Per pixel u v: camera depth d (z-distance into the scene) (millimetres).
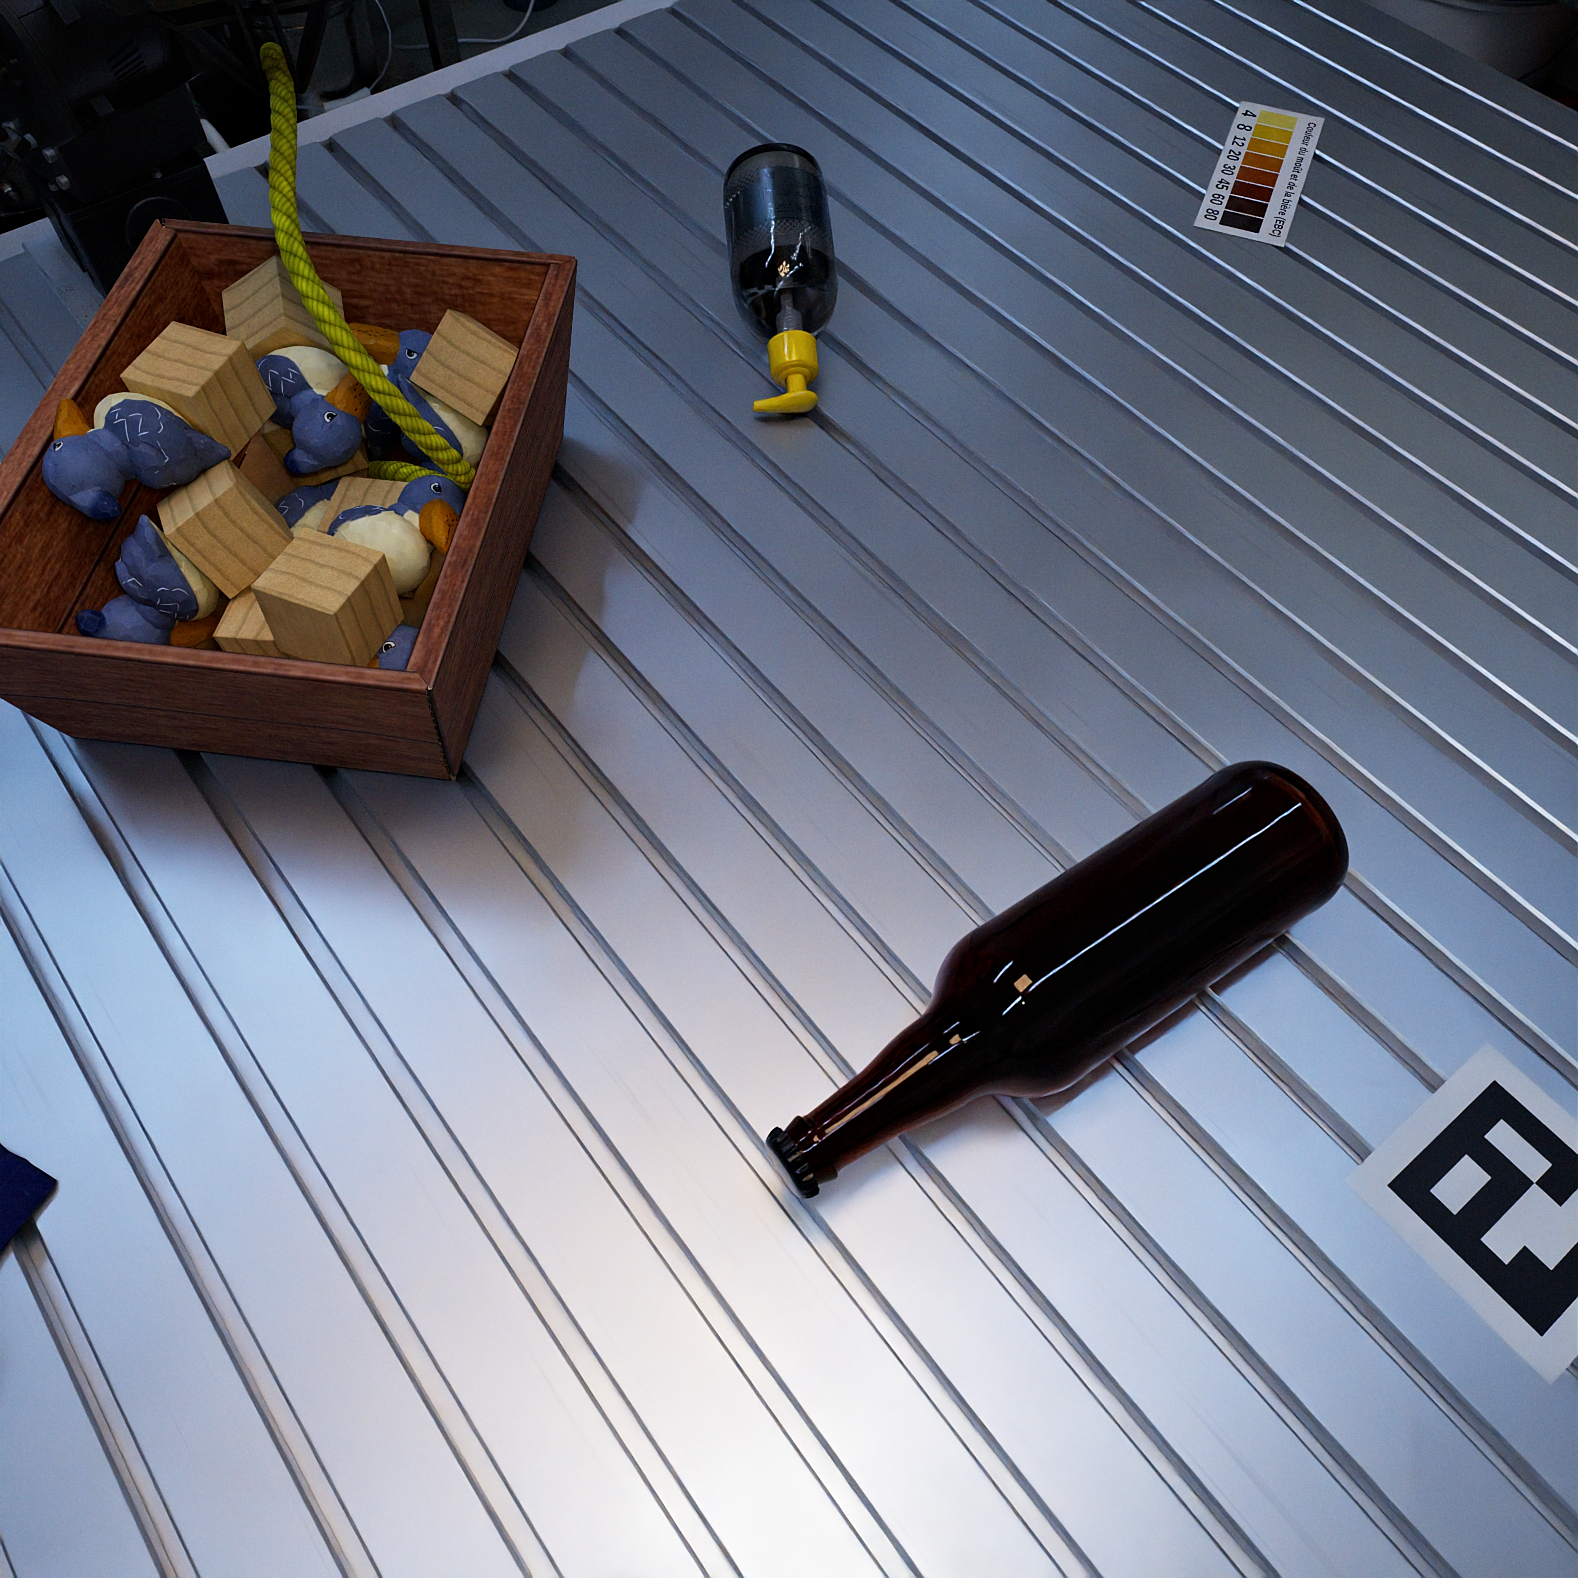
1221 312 822
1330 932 589
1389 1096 548
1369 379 789
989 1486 469
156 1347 491
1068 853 610
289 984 571
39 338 797
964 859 607
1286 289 834
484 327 684
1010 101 947
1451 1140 538
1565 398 781
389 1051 567
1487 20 1675
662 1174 527
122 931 584
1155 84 960
